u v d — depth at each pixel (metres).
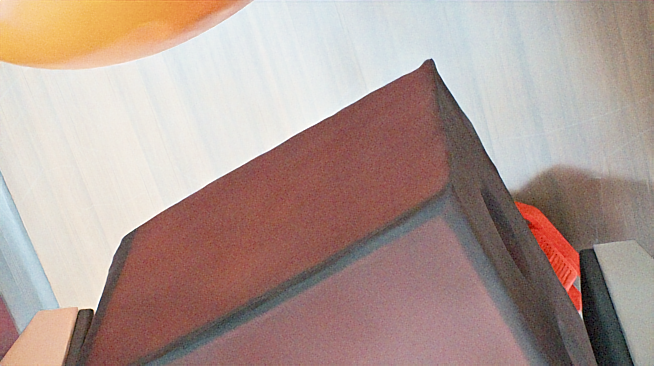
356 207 0.169
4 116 0.305
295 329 0.161
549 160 0.244
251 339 0.161
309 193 0.182
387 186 0.169
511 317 0.160
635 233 0.244
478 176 0.185
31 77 0.294
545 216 0.251
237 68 0.266
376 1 0.243
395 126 0.185
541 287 0.190
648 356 0.165
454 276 0.158
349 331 0.161
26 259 0.328
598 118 0.235
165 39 0.192
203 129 0.279
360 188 0.173
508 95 0.241
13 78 0.297
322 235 0.167
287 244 0.171
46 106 0.297
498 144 0.247
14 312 0.341
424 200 0.158
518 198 0.252
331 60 0.255
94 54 0.191
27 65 0.199
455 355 0.161
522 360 0.161
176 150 0.286
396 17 0.243
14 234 0.325
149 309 0.177
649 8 0.220
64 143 0.300
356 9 0.246
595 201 0.244
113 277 0.196
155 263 0.192
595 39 0.227
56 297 0.331
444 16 0.239
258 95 0.268
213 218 0.194
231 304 0.164
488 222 0.171
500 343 0.161
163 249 0.195
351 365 0.162
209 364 0.162
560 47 0.231
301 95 0.263
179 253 0.190
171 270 0.186
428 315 0.160
